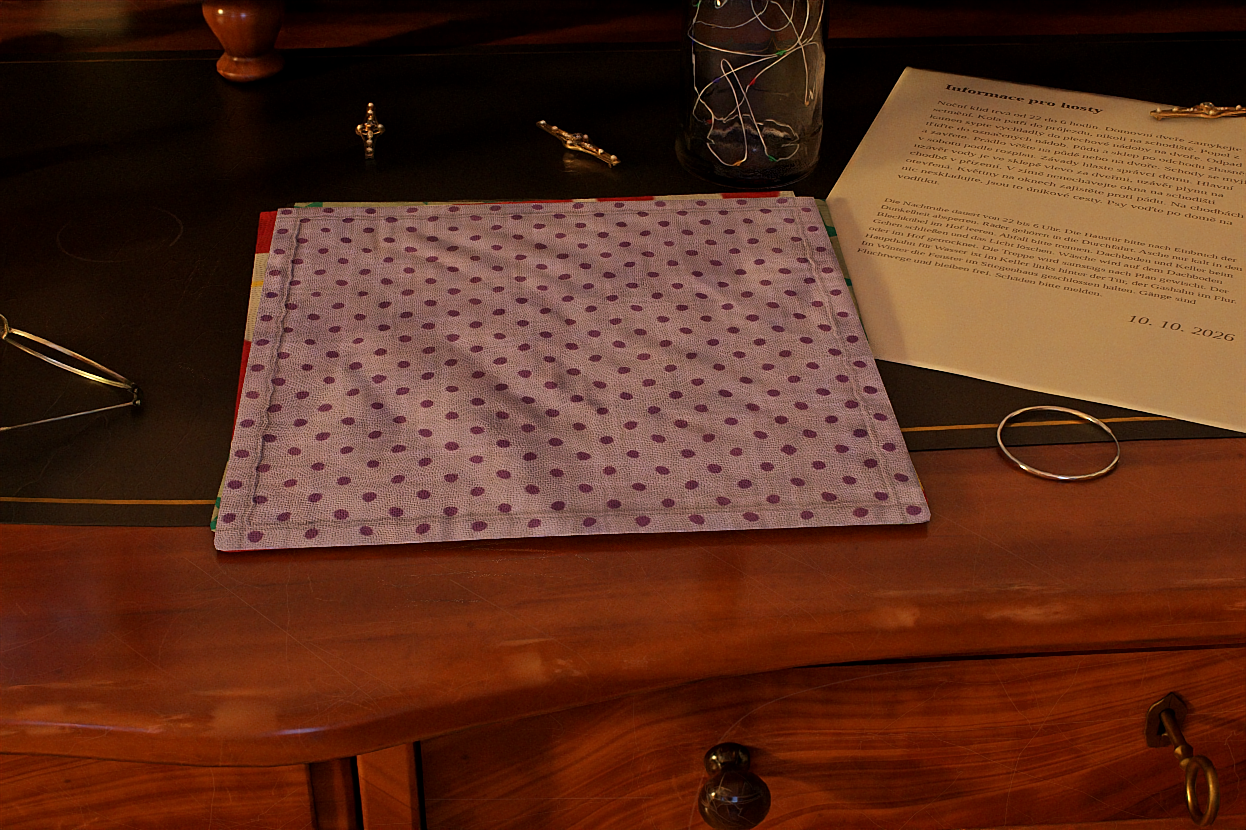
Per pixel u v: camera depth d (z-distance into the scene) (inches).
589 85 34.99
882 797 24.89
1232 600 21.81
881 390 25.31
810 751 24.22
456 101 34.23
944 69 35.94
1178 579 21.99
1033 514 23.17
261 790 22.63
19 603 21.35
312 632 20.98
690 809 24.68
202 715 19.72
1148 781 25.17
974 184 31.40
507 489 23.12
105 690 19.96
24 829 22.64
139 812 22.63
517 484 23.21
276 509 22.70
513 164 31.88
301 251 28.54
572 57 36.21
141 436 24.37
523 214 29.83
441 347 26.09
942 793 24.95
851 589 21.75
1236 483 23.83
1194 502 23.45
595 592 21.66
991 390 25.68
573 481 23.30
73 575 21.82
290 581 21.78
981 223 30.11
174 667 20.38
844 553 22.41
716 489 23.24
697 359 25.91
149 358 26.04
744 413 24.71
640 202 30.27
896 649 21.66
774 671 23.31
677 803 24.59
